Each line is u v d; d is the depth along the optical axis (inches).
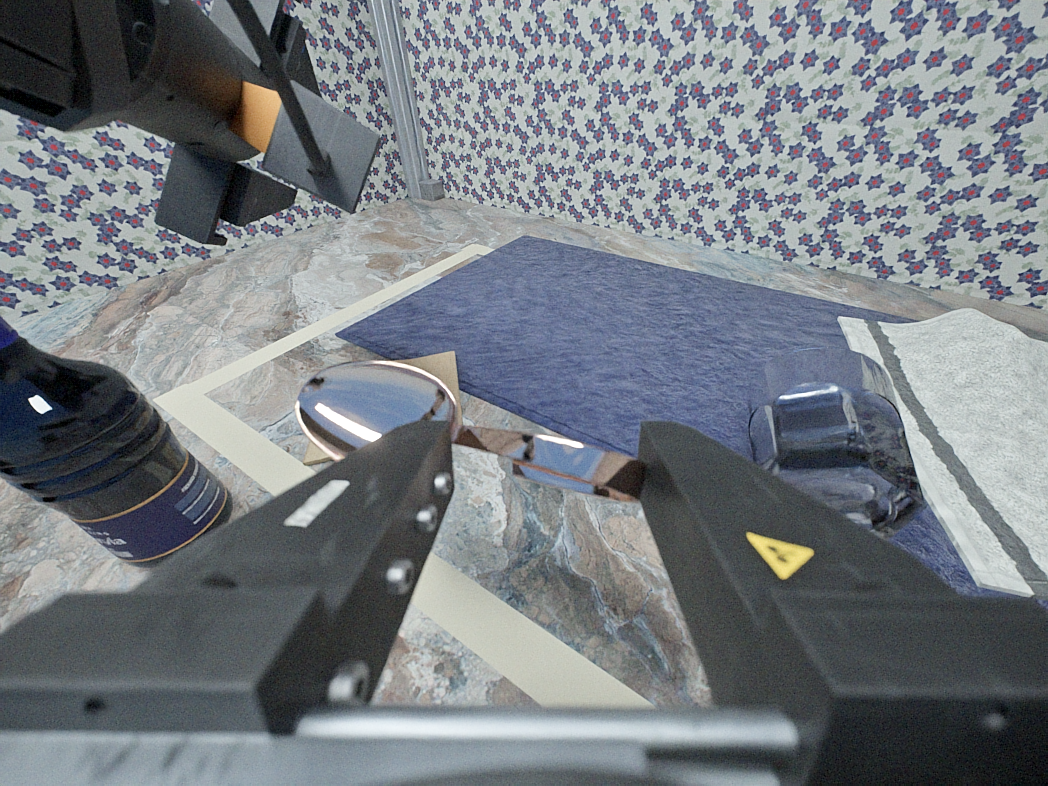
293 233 28.52
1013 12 15.17
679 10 20.26
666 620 8.74
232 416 13.87
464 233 28.20
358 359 16.46
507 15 24.66
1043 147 16.53
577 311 19.08
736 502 3.19
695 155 23.39
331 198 7.86
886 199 19.99
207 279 22.63
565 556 9.88
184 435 13.20
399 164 33.94
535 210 31.27
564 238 27.24
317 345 17.29
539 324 18.18
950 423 12.86
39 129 18.05
